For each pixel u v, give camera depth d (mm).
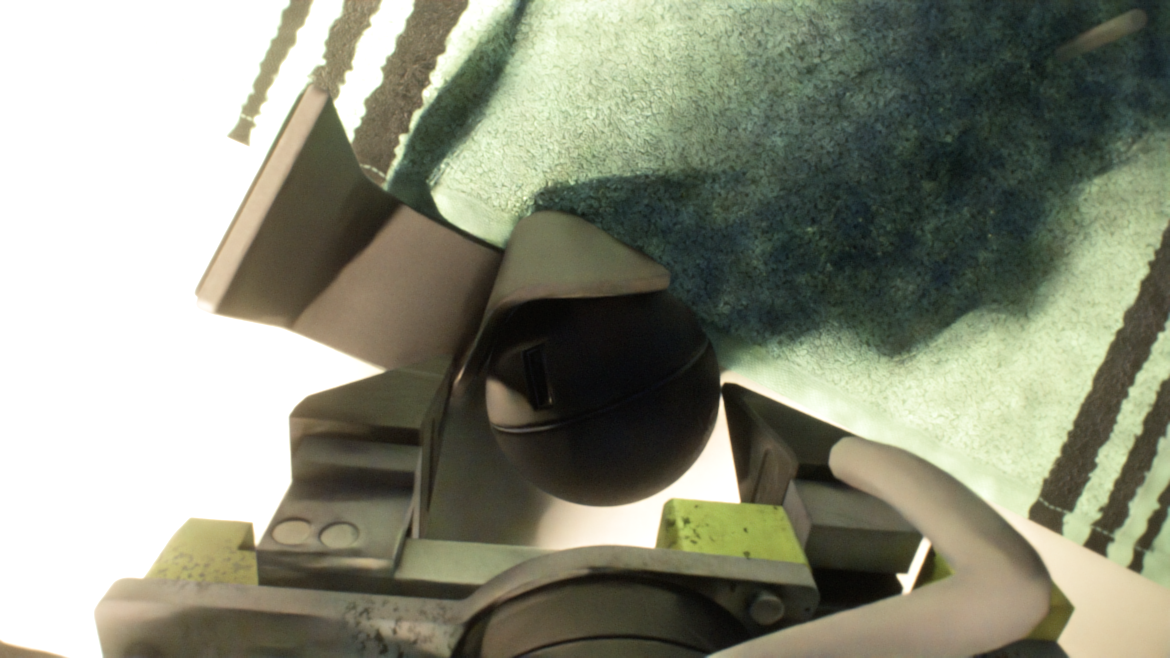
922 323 248
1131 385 256
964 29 244
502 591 115
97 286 231
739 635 115
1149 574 260
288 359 237
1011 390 252
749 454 182
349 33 229
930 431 250
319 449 141
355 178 198
